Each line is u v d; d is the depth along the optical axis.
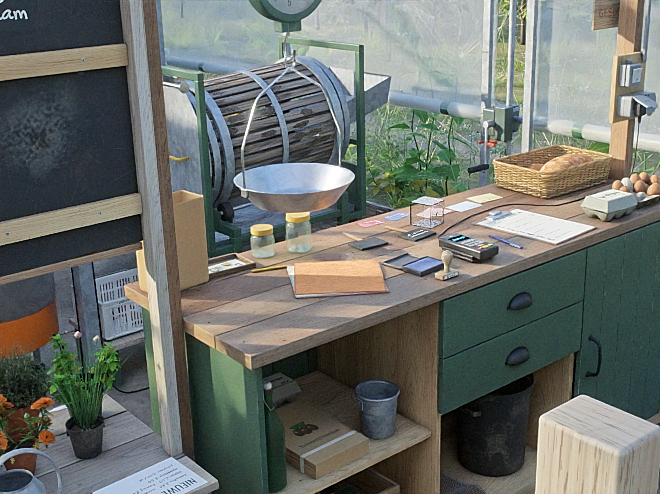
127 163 1.996
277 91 4.066
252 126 3.942
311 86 4.161
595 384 3.017
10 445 2.135
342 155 4.345
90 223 1.954
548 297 2.736
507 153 4.168
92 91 1.907
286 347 2.127
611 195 2.942
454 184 5.658
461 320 2.505
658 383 3.284
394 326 2.622
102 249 2.006
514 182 3.247
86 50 1.859
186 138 3.944
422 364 2.564
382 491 2.602
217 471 2.377
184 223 2.411
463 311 2.501
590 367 2.974
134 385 3.910
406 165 6.490
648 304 3.111
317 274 2.523
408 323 2.571
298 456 2.418
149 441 2.274
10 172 1.838
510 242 2.730
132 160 2.002
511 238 2.789
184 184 4.079
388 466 2.795
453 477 2.985
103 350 2.313
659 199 3.133
